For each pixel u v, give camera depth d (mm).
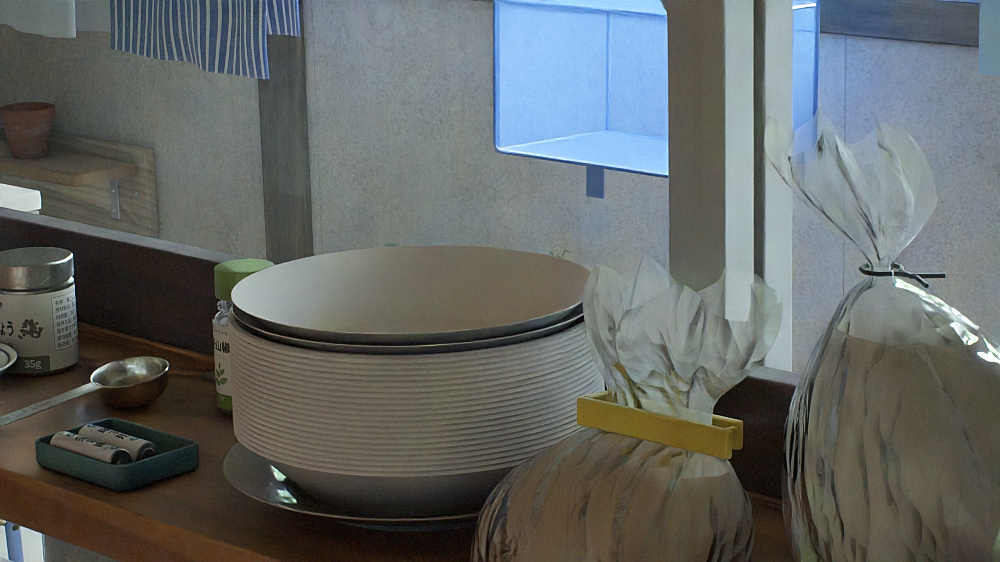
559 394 1150
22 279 1441
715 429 1012
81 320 1586
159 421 1360
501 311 1249
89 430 1284
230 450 1234
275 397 1146
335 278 1264
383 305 1263
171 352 1503
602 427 1055
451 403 1121
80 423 1360
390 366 1115
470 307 1259
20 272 1440
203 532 1177
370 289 1267
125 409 1385
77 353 1476
